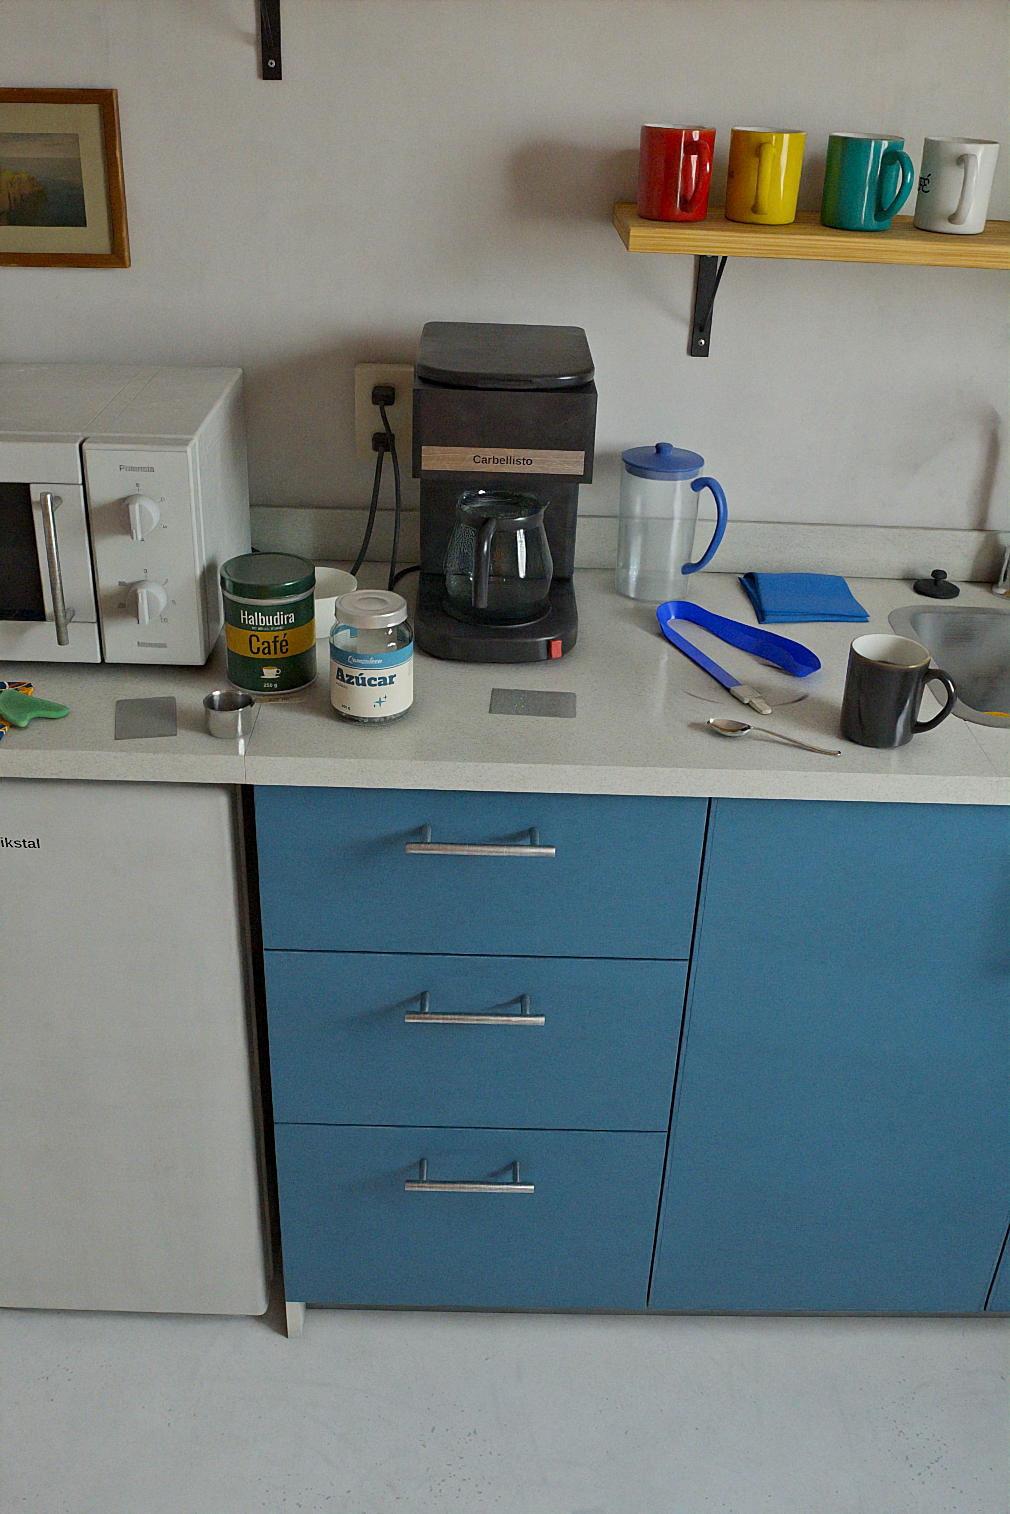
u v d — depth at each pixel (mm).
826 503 1855
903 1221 1739
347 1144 1670
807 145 1644
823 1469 1717
